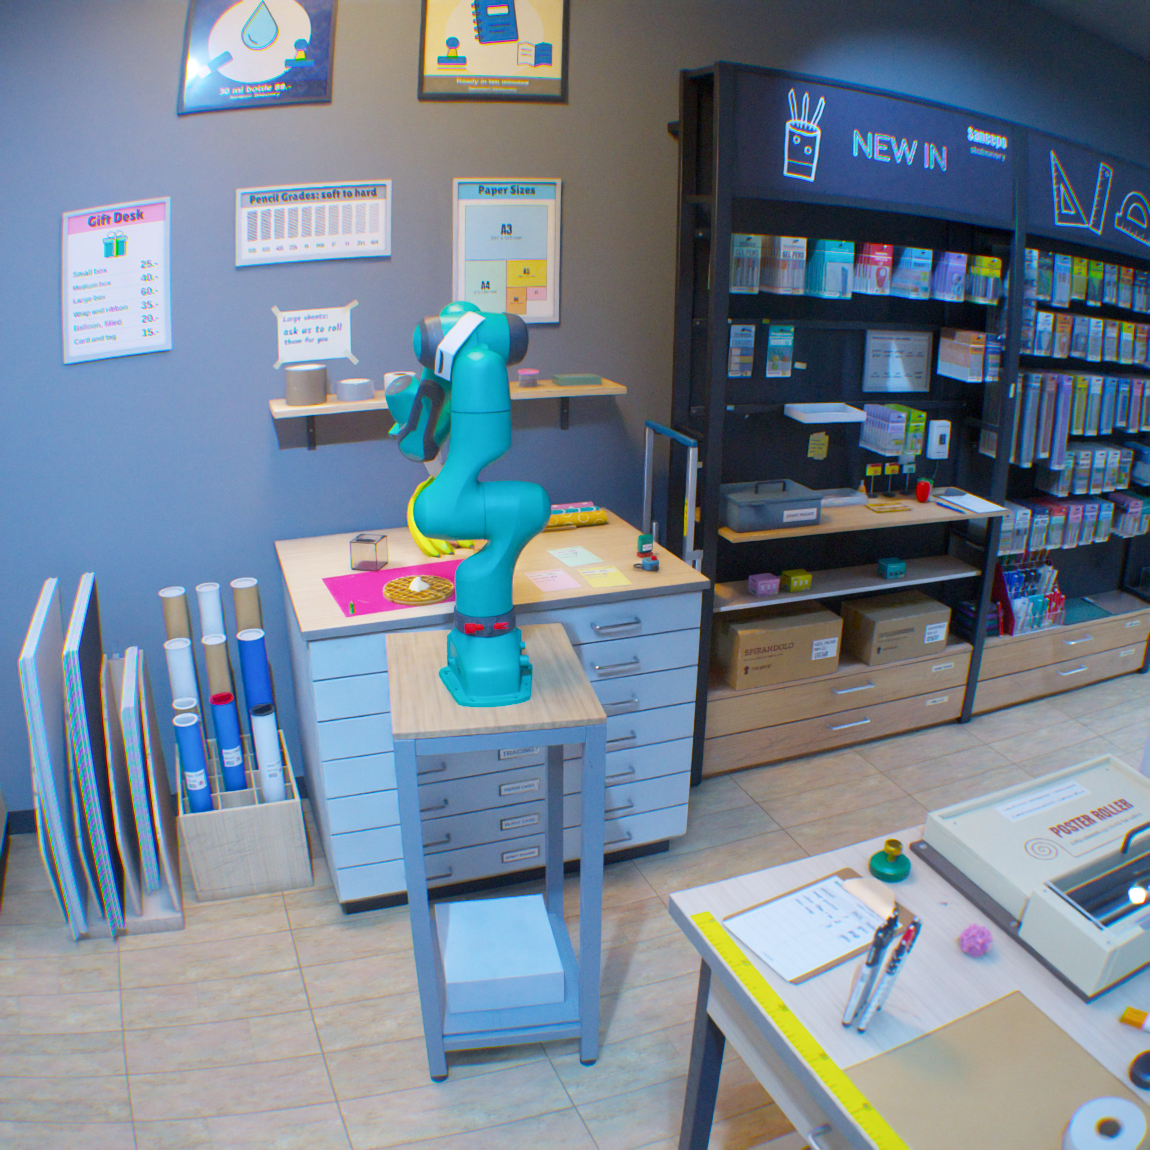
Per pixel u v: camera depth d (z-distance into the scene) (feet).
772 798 10.956
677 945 8.644
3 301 7.756
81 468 8.648
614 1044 7.472
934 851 4.922
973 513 11.017
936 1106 3.336
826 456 11.278
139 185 7.920
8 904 8.356
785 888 4.733
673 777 9.413
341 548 9.397
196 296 8.538
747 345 9.965
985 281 10.485
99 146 7.598
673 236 10.072
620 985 8.142
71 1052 6.680
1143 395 12.202
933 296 10.597
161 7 7.240
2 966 7.479
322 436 9.481
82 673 7.398
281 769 8.903
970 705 12.492
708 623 10.483
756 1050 4.217
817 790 11.106
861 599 12.040
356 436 9.609
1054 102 11.195
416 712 6.130
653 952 8.554
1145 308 11.766
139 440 8.793
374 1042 7.363
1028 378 11.308
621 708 8.922
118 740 9.092
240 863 8.883
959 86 10.614
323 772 8.065
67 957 7.809
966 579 12.776
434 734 5.939
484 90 8.794
